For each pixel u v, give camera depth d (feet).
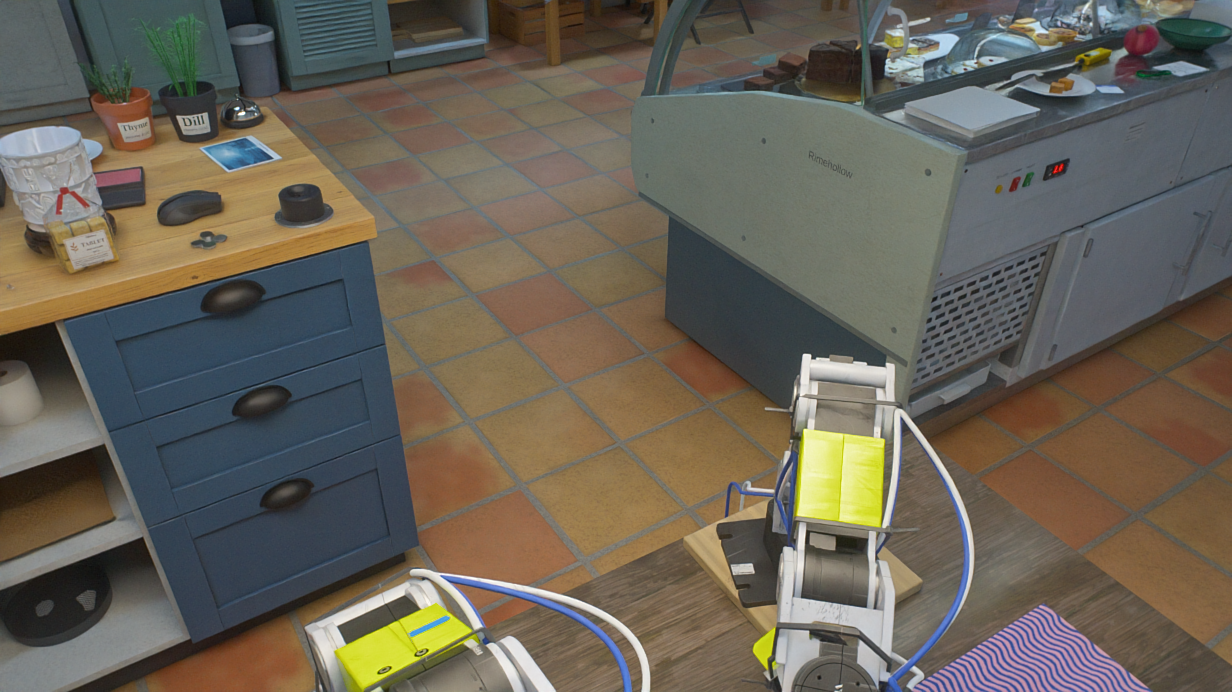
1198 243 8.469
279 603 6.183
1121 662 3.338
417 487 7.641
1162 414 8.507
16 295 4.463
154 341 4.860
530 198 12.214
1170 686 3.258
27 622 5.702
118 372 4.807
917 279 6.598
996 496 4.038
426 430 8.246
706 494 7.592
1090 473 7.837
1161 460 7.984
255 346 5.195
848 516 2.387
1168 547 7.149
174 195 5.119
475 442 8.118
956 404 7.939
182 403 5.091
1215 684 3.268
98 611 5.999
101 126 14.188
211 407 5.200
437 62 16.755
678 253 9.127
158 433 5.099
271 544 5.937
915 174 6.317
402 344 9.381
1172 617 6.597
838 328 7.469
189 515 5.464
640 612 3.503
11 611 6.035
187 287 4.818
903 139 6.310
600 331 9.591
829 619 2.200
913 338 6.812
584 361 9.142
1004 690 3.233
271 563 6.013
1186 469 7.891
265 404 5.289
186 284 4.779
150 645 5.878
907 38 6.488
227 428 5.350
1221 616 6.610
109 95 5.828
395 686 1.464
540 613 3.496
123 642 5.897
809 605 2.214
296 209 5.048
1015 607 3.537
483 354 9.233
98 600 6.156
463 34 17.143
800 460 2.487
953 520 3.915
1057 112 6.606
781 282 7.895
